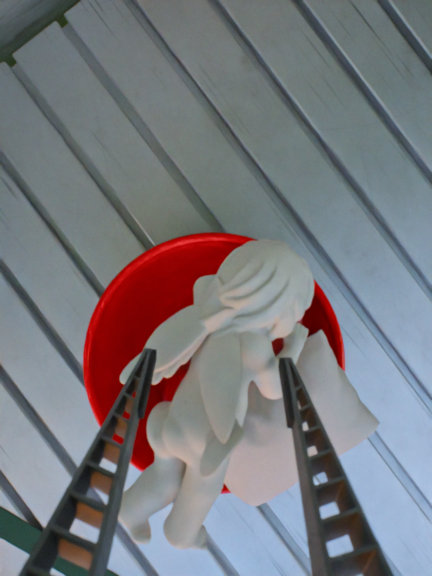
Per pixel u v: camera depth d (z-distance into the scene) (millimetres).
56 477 359
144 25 363
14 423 359
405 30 353
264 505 368
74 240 355
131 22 351
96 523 117
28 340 358
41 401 358
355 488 354
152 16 351
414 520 353
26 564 98
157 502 178
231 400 153
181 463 181
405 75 348
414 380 363
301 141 350
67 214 355
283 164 351
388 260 350
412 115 348
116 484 117
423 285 362
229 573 364
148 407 330
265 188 363
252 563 357
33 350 358
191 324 175
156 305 341
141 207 354
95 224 355
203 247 302
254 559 357
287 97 358
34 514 360
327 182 350
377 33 347
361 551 105
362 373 352
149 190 353
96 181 366
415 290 350
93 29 352
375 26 347
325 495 124
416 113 348
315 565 110
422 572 354
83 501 113
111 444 130
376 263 351
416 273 362
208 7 350
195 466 170
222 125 363
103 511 111
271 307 160
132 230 362
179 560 358
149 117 352
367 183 350
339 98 349
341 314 352
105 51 352
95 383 283
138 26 351
